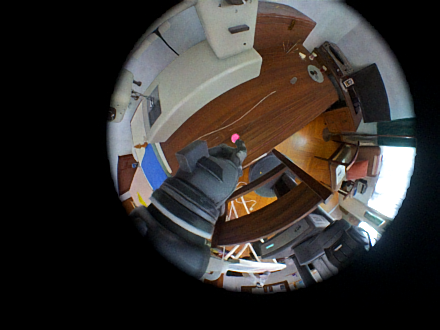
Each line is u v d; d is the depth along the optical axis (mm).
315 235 127
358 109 583
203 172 55
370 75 240
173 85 105
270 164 741
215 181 58
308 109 242
